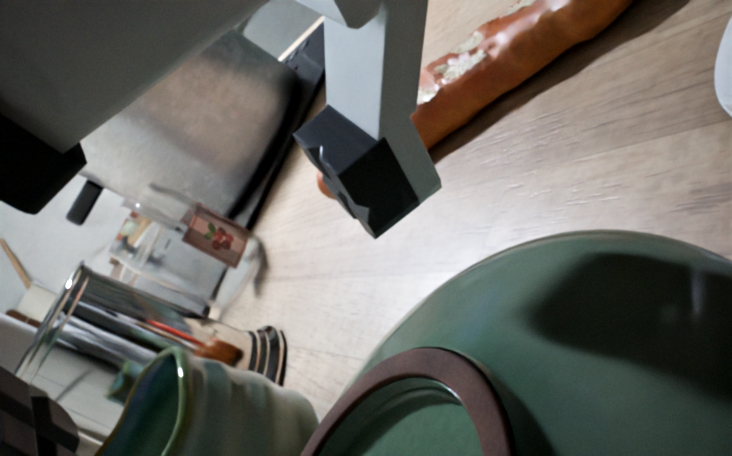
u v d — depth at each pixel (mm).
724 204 167
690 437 69
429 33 442
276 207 561
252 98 653
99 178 665
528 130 268
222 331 372
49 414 107
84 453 448
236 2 70
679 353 77
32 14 61
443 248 279
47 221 1672
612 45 247
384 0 87
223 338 366
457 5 421
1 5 60
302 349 356
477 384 87
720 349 75
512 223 244
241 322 479
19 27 61
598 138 225
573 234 111
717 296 81
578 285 95
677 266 88
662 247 94
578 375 83
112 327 331
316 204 467
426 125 319
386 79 93
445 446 94
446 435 95
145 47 68
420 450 99
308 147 106
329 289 366
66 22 63
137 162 635
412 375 102
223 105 637
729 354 74
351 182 100
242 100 647
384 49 91
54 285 1666
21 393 104
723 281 83
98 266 1718
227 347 362
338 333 327
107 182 667
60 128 67
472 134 310
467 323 107
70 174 70
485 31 288
